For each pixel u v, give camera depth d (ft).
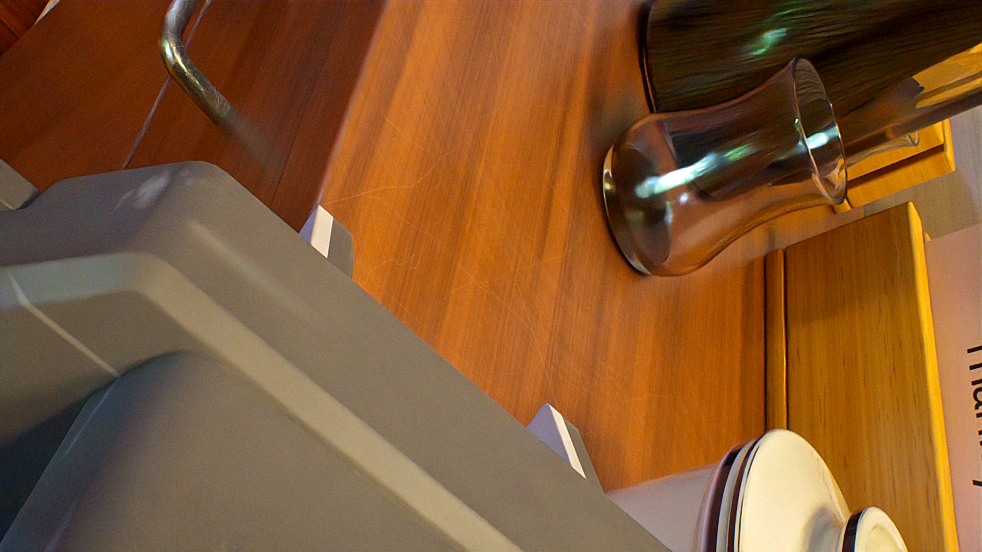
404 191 1.020
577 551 0.314
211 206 0.298
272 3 1.482
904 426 1.478
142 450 0.216
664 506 0.909
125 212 0.282
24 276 0.253
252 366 0.261
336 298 0.317
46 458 0.264
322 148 0.977
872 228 1.703
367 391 0.287
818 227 2.156
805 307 1.712
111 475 0.208
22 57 2.944
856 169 2.188
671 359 1.421
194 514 0.210
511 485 0.313
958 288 1.603
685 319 1.492
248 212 0.314
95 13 2.494
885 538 0.909
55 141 1.978
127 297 0.252
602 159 1.398
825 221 2.210
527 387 1.113
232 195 0.314
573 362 1.205
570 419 1.169
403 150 1.035
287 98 1.213
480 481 0.299
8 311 0.251
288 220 0.937
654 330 1.400
